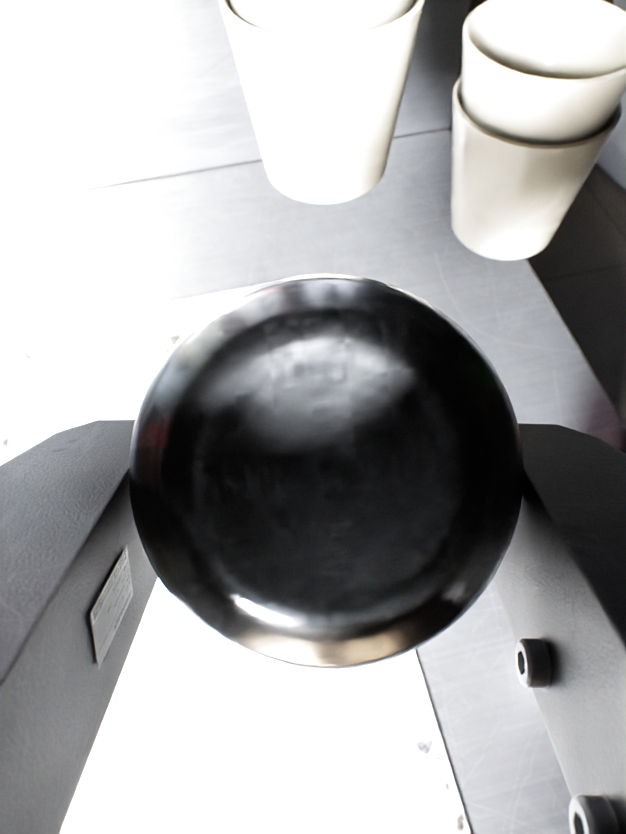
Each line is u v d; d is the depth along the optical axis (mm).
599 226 1862
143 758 339
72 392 472
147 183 609
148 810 326
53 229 576
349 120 240
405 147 630
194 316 510
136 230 573
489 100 267
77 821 325
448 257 544
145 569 99
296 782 332
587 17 286
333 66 218
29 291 534
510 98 259
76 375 481
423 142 634
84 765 75
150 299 526
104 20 491
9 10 470
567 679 73
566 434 101
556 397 463
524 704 352
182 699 355
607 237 1836
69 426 456
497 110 268
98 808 327
